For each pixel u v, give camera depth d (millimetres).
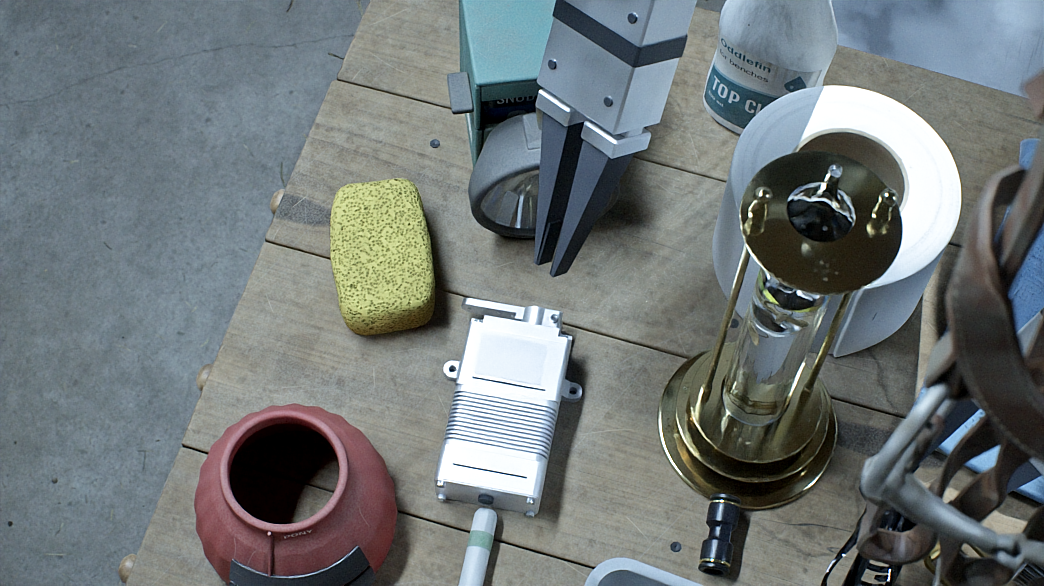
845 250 868
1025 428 503
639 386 1138
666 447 1113
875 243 871
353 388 1132
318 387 1131
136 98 2179
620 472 1110
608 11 938
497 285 1170
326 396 1128
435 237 1185
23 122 2159
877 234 873
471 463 1072
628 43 933
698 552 1086
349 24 2240
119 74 2196
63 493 1929
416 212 1149
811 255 867
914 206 1083
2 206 2101
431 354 1145
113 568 1890
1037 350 579
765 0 1093
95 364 2005
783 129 1107
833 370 1147
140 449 1958
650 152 1222
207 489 1032
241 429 1023
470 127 1179
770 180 886
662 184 1210
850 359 1151
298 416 1029
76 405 1980
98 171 2128
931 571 1074
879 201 872
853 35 1326
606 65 950
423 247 1137
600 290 1170
